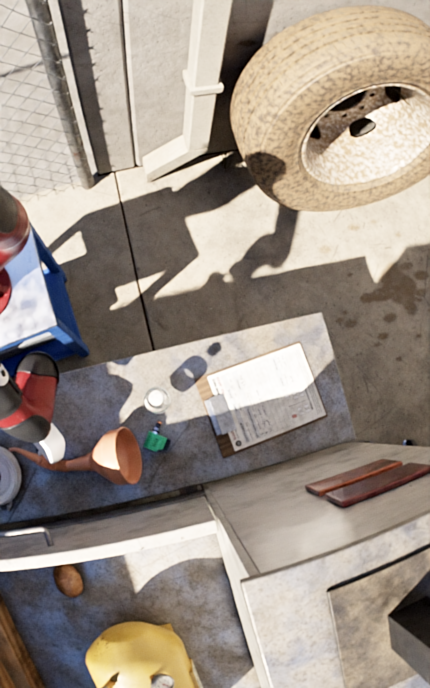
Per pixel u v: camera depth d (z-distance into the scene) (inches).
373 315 75.40
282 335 50.54
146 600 41.59
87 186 73.42
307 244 76.42
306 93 46.19
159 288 72.90
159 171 72.09
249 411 48.69
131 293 72.38
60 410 47.14
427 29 41.92
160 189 75.80
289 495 33.55
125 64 49.36
